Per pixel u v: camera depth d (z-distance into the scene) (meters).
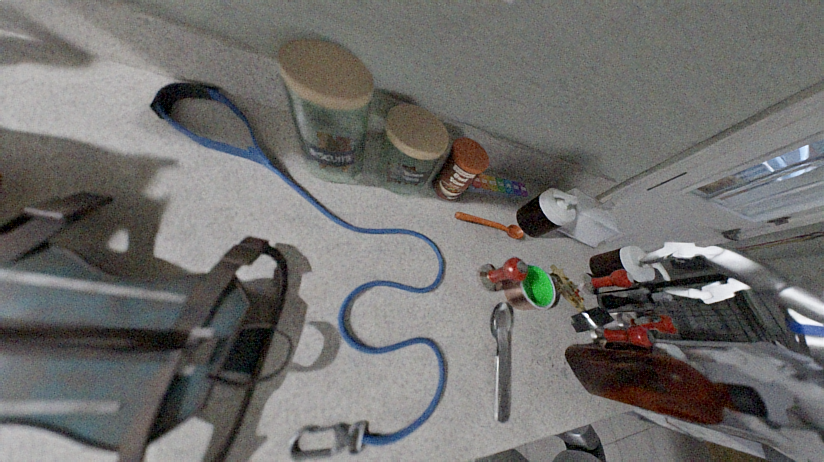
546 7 0.285
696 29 0.310
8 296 0.164
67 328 0.167
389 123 0.308
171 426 0.179
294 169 0.355
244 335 0.245
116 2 0.259
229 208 0.296
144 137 0.290
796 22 0.304
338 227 0.344
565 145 0.513
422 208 0.425
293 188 0.335
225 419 0.218
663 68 0.358
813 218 0.917
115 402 0.168
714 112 0.438
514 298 0.396
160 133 0.300
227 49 0.303
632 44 0.325
